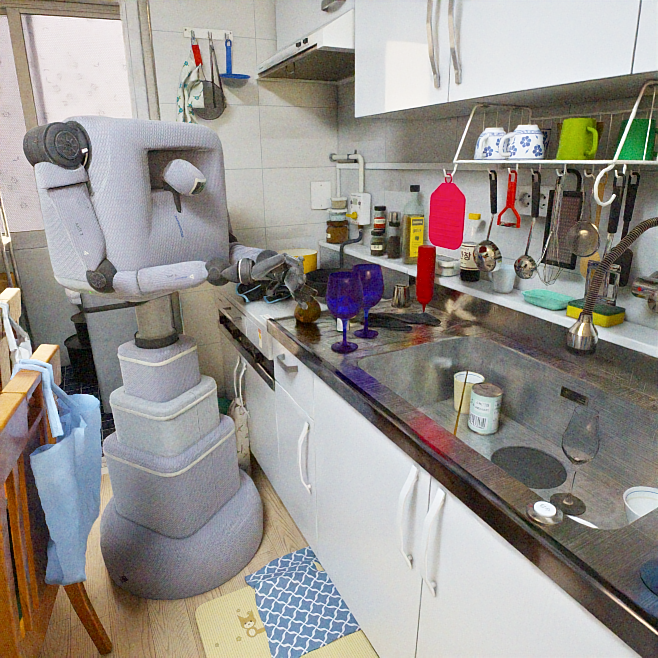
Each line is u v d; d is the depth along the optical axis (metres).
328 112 2.064
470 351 1.307
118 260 1.144
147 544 1.458
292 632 1.345
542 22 0.815
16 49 2.671
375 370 1.192
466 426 1.206
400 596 0.975
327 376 1.095
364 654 1.279
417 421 0.871
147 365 1.387
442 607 0.836
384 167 1.813
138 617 1.412
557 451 1.085
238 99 1.884
